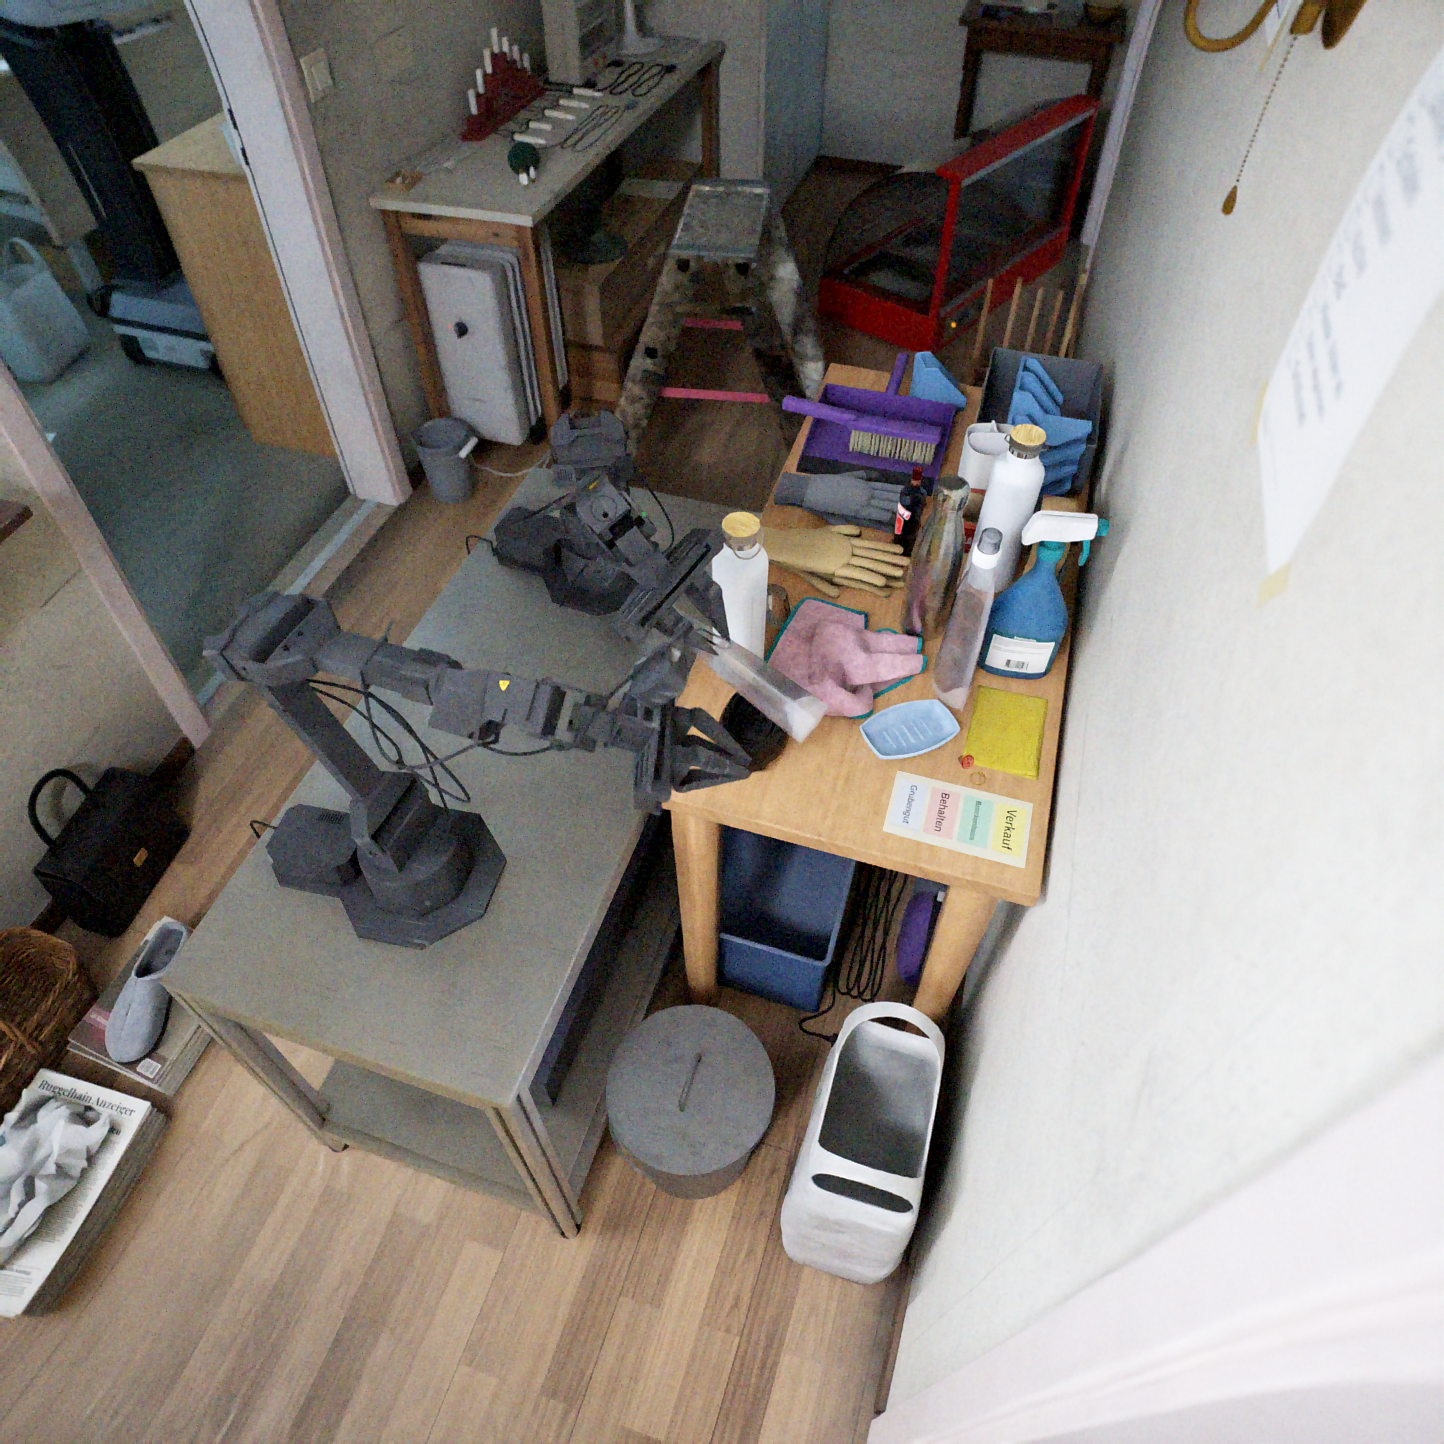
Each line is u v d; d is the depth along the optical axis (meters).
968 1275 1.067
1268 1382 0.378
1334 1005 0.403
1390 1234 0.305
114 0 2.639
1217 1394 0.416
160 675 2.111
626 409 2.573
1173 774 0.755
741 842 2.108
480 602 1.633
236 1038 1.314
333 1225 1.622
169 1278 1.563
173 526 2.814
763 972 1.795
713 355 3.409
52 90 2.800
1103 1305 0.556
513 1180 1.535
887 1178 1.223
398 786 1.177
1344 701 0.469
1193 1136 0.524
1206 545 0.819
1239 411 0.805
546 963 1.212
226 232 2.512
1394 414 0.480
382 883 1.198
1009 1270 0.876
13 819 1.826
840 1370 1.487
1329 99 0.739
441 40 2.511
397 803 1.198
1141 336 1.530
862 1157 1.695
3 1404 1.478
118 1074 1.783
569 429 1.266
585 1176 1.574
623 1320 1.535
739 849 2.096
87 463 3.025
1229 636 0.692
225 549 2.746
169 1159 1.686
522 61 2.915
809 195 4.275
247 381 2.891
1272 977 0.476
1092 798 1.051
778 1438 1.428
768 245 2.593
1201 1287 0.430
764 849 2.096
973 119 4.128
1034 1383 0.650
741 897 2.020
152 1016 1.730
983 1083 1.324
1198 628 0.783
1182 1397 0.446
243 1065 1.399
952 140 4.219
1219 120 1.204
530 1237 1.615
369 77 2.285
